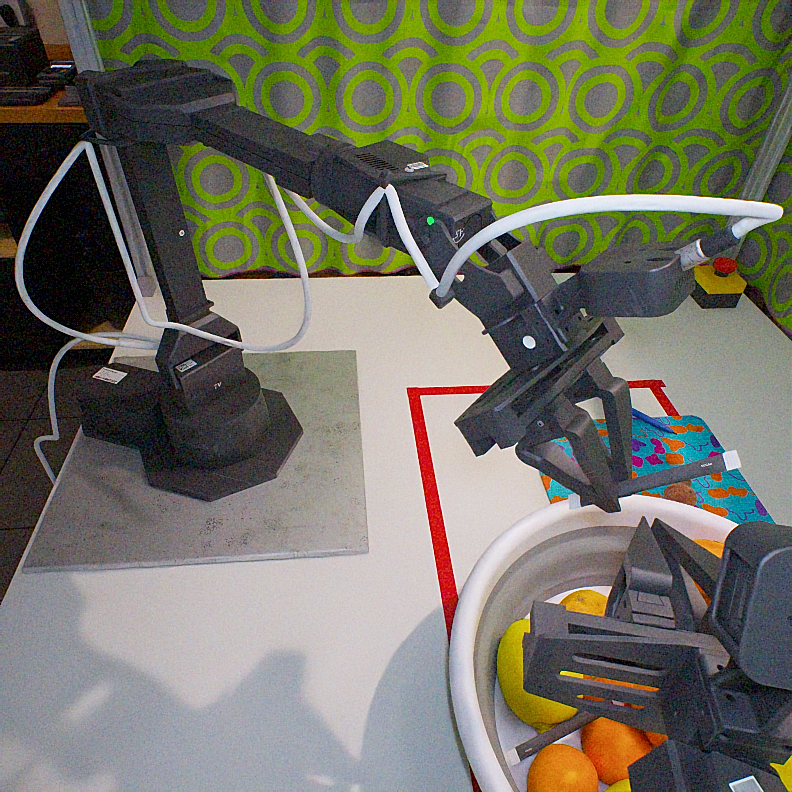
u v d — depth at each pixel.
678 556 0.319
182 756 0.519
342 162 0.392
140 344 0.668
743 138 1.056
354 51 0.908
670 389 0.921
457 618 0.499
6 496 1.807
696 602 0.314
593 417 0.867
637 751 0.477
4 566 1.627
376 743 0.532
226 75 0.925
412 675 0.578
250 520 0.698
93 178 1.807
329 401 0.860
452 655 0.477
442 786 0.508
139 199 0.572
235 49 0.905
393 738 0.535
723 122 1.026
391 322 1.037
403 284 1.136
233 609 0.624
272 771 0.512
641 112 1.004
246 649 0.592
